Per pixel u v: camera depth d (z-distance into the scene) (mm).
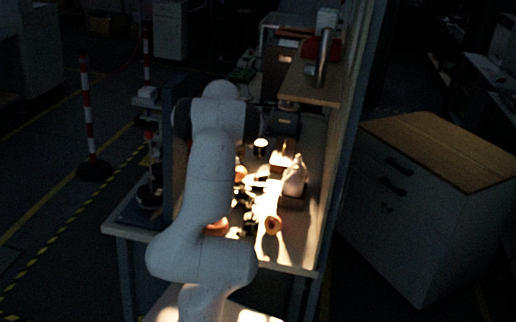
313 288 1407
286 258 1367
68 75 4738
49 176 2988
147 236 1397
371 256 2509
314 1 6550
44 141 3408
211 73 5285
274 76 2412
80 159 3227
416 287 2241
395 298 2314
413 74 6127
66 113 3893
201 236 941
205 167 881
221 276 903
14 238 2401
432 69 6471
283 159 1842
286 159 1845
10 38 3449
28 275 2168
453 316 2231
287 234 1472
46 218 2592
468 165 2105
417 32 6472
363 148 2414
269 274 1470
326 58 1395
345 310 2207
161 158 1336
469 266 2325
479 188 1916
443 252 2042
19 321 1914
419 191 2114
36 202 2717
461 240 2086
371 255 2508
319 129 2266
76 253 2357
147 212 1483
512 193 2155
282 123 2111
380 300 2291
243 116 965
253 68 3073
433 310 2259
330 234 1290
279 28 2644
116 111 4037
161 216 1471
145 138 1360
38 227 2511
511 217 2316
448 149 2244
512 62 3769
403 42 6580
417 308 2249
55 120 3749
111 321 1992
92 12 7274
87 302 2071
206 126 942
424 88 5607
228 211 921
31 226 2511
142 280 1608
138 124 3824
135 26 6166
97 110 4014
